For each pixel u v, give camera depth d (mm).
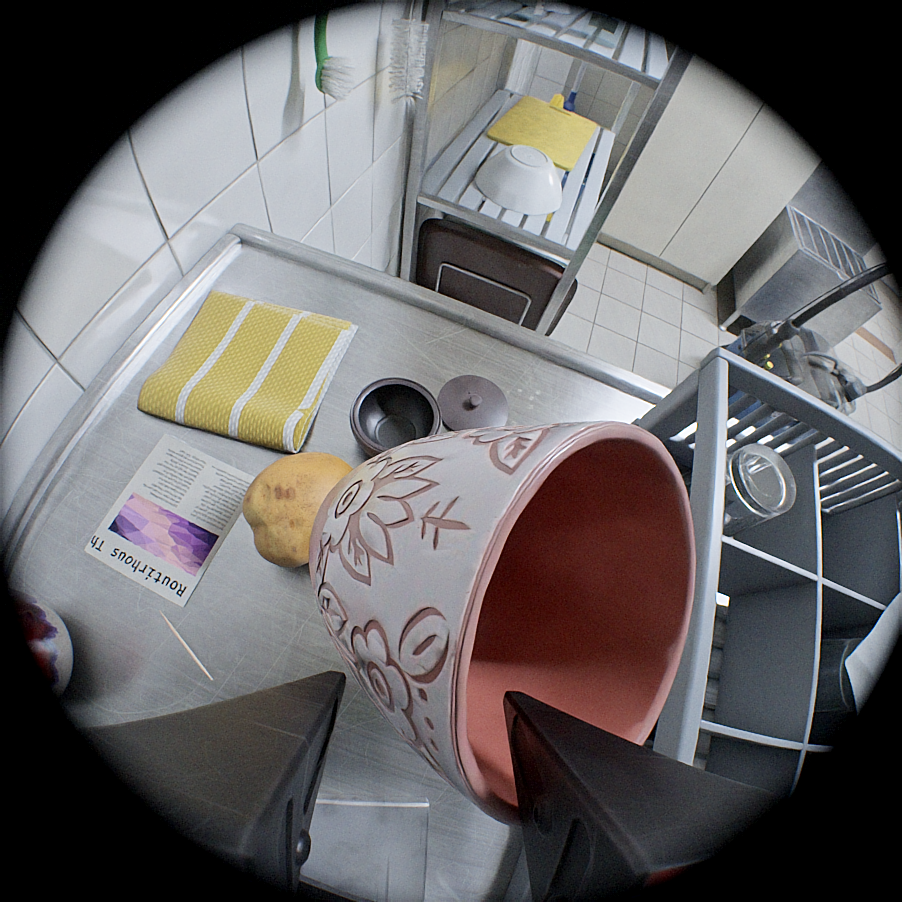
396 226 944
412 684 61
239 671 270
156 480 310
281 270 417
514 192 901
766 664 277
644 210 1689
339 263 420
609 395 428
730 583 318
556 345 428
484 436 85
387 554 73
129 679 252
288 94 401
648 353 1690
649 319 1780
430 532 67
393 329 411
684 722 179
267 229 489
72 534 280
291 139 449
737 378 293
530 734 68
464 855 247
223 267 406
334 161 564
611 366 431
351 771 258
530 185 893
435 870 240
